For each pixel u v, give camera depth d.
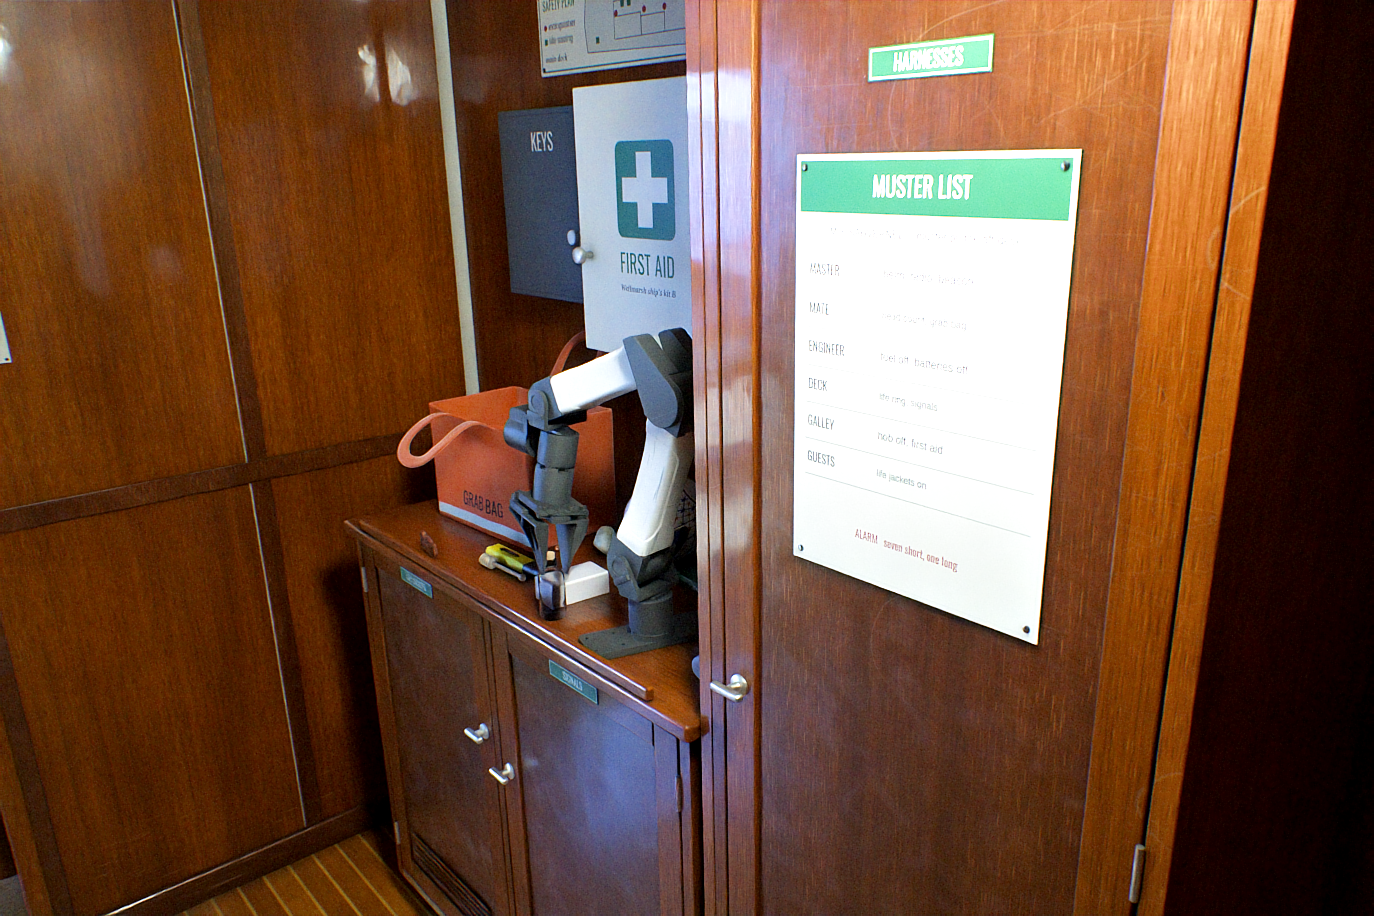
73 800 2.035
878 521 0.943
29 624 1.916
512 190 1.947
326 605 2.300
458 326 2.366
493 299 2.272
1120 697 0.789
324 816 2.412
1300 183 0.667
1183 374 0.699
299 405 2.162
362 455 2.273
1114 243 0.722
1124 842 0.814
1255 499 0.738
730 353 1.043
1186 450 0.709
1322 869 1.118
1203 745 0.778
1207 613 0.724
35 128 1.757
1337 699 1.006
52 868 2.033
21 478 1.856
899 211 0.852
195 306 1.986
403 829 2.123
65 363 1.863
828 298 0.931
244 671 2.208
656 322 1.596
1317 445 0.802
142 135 1.865
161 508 2.025
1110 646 0.786
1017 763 0.886
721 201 1.006
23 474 1.857
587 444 1.814
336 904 2.235
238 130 1.969
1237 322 0.665
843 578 0.998
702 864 1.318
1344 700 1.024
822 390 0.962
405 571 1.815
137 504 1.989
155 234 1.914
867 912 1.078
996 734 0.896
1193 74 0.653
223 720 2.201
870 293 0.893
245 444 2.106
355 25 2.070
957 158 0.799
